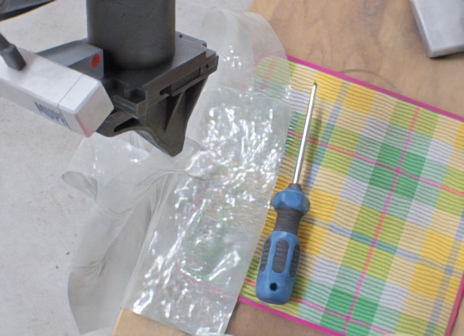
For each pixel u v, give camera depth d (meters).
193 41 0.599
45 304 1.622
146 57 0.546
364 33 0.850
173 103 0.608
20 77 0.503
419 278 0.766
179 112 0.632
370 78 0.834
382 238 0.778
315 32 0.849
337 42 0.846
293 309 0.756
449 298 0.760
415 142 0.809
